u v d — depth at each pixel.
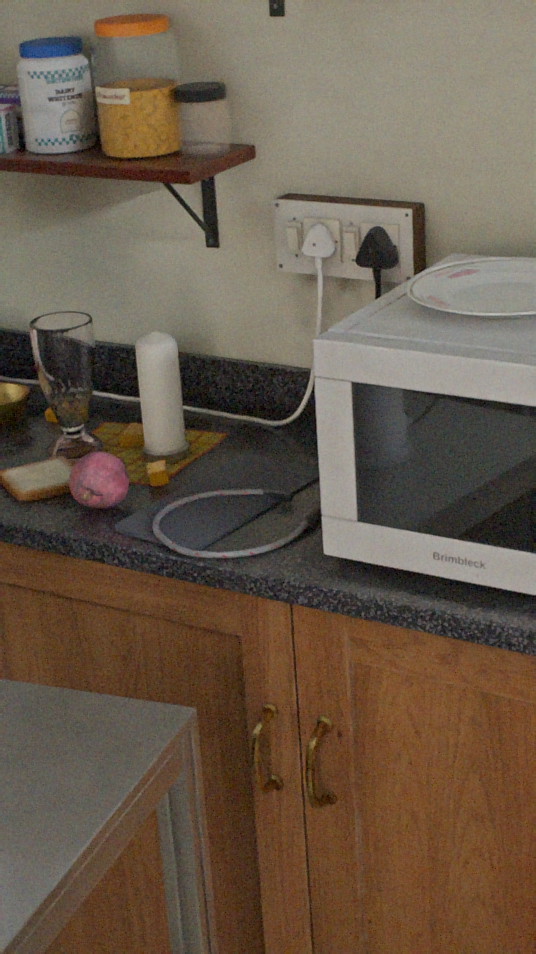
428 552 1.784
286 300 2.263
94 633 2.078
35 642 2.140
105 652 2.081
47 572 2.071
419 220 2.095
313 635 1.885
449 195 2.079
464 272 1.896
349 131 2.119
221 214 2.266
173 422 2.163
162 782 1.680
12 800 1.601
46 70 2.175
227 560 1.894
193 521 1.992
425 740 1.867
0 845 1.534
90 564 2.027
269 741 1.980
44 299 2.487
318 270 2.151
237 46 2.158
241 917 2.129
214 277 2.311
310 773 1.904
